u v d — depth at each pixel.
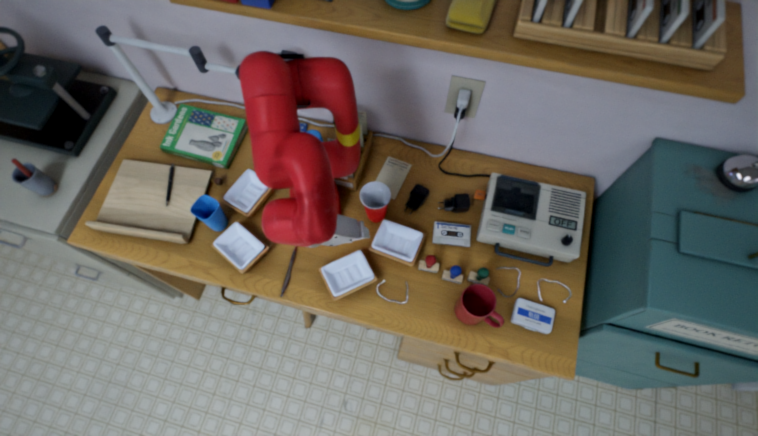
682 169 0.882
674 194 0.861
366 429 1.578
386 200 1.023
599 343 1.064
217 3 0.674
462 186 1.102
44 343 1.742
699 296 0.783
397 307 0.989
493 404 1.594
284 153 0.566
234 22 0.952
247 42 1.000
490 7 0.618
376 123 1.153
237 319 1.750
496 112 0.988
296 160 0.563
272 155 0.577
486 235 0.989
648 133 0.920
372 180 1.118
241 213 1.096
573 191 1.020
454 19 0.613
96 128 1.214
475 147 1.132
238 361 1.687
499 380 1.342
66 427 1.618
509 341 0.951
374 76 0.988
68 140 1.164
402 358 1.520
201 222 1.090
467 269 1.018
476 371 1.039
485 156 1.133
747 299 0.777
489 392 1.611
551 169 1.111
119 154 1.178
